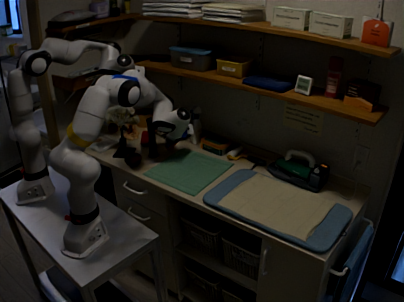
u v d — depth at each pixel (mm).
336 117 1615
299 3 1423
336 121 1625
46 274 2079
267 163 1890
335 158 1725
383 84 1413
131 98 1258
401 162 1626
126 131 2038
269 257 1518
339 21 1233
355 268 1624
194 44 1750
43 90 1809
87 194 1280
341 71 1398
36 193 1591
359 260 1605
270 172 1794
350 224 1515
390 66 1357
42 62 1288
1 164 3185
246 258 1705
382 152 1571
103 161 1851
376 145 1571
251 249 1857
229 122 1976
